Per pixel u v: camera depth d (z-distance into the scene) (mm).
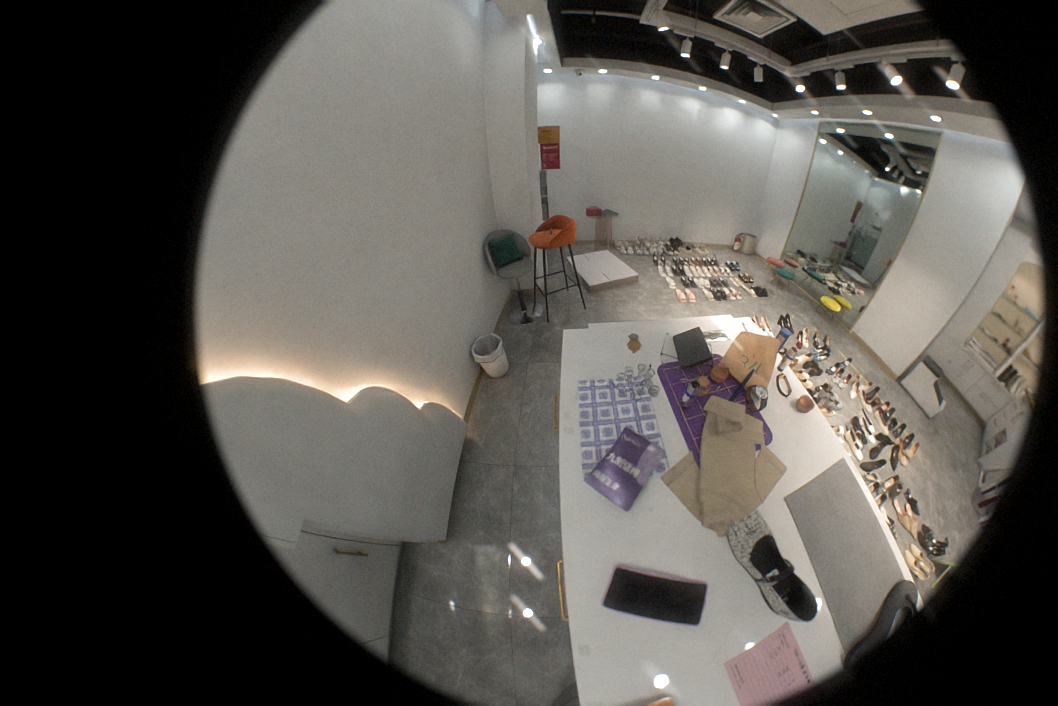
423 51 432
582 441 396
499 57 970
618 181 3165
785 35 1016
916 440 793
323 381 304
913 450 736
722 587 170
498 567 539
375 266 554
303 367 244
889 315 1509
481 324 1552
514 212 1837
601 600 164
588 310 2211
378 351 558
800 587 122
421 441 650
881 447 833
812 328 2139
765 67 1852
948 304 809
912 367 1357
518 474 956
